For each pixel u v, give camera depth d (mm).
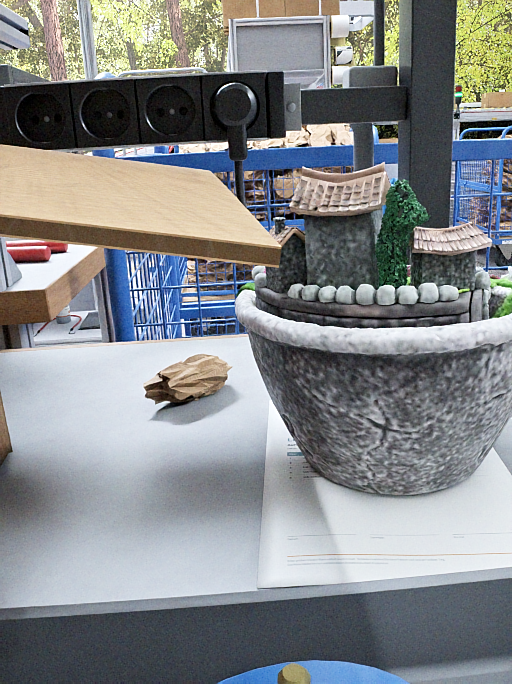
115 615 198
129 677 207
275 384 324
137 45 6649
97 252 947
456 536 294
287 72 3615
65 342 2560
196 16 6596
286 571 276
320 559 281
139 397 484
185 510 329
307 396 304
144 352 592
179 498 341
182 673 208
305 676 110
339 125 3150
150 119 484
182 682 209
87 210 87
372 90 512
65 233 74
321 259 294
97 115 491
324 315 288
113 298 770
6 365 574
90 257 896
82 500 343
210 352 582
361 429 297
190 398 464
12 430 436
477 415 293
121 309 773
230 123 451
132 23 6576
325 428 310
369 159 562
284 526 309
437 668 214
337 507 322
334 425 304
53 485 360
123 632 201
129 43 6638
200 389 463
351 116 518
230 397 475
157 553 294
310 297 288
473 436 303
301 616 203
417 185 530
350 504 324
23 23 786
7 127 462
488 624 210
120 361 570
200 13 6589
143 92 461
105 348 610
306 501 329
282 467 367
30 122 478
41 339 2556
